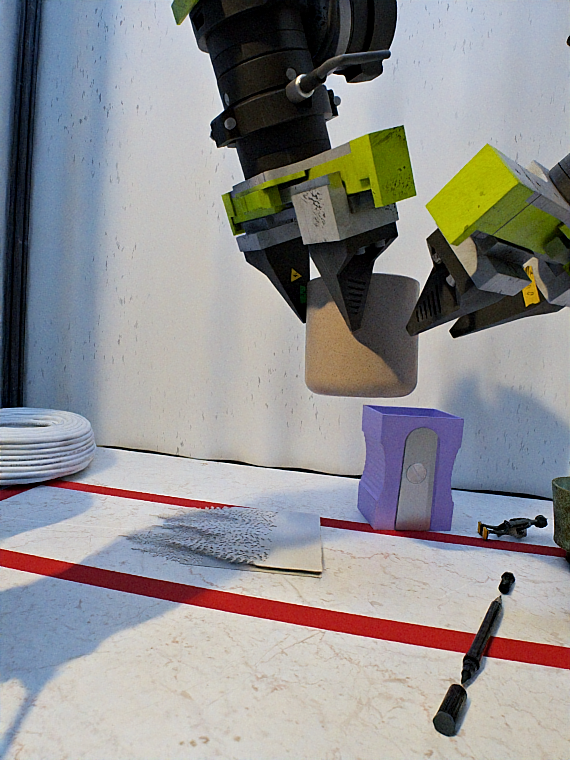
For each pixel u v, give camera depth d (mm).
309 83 235
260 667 247
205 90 638
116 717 206
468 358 594
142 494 502
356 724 212
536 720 219
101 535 394
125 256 680
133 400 693
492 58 564
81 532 397
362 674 247
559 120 567
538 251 229
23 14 649
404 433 444
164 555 366
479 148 574
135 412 693
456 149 580
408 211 608
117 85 658
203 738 199
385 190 219
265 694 228
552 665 261
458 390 599
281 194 278
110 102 661
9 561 336
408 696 232
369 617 301
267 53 249
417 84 594
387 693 234
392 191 221
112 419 701
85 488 507
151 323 682
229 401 666
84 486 513
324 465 642
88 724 201
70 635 260
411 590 339
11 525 398
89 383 697
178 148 655
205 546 387
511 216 190
